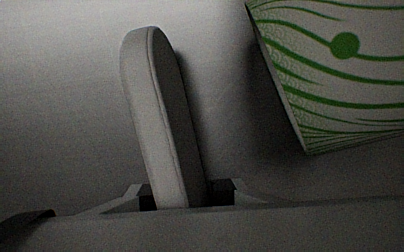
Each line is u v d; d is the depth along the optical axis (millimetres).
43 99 117
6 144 124
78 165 123
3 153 126
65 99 116
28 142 123
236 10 101
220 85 108
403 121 56
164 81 79
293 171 113
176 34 106
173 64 97
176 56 107
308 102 55
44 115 119
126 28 107
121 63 74
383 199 63
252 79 106
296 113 57
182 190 79
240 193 93
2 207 132
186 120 101
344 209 58
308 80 53
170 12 104
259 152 113
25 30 111
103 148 120
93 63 112
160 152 77
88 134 119
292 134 110
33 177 127
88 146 120
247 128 111
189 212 58
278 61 54
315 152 68
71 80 114
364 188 112
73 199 127
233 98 109
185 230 50
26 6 109
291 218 54
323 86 53
